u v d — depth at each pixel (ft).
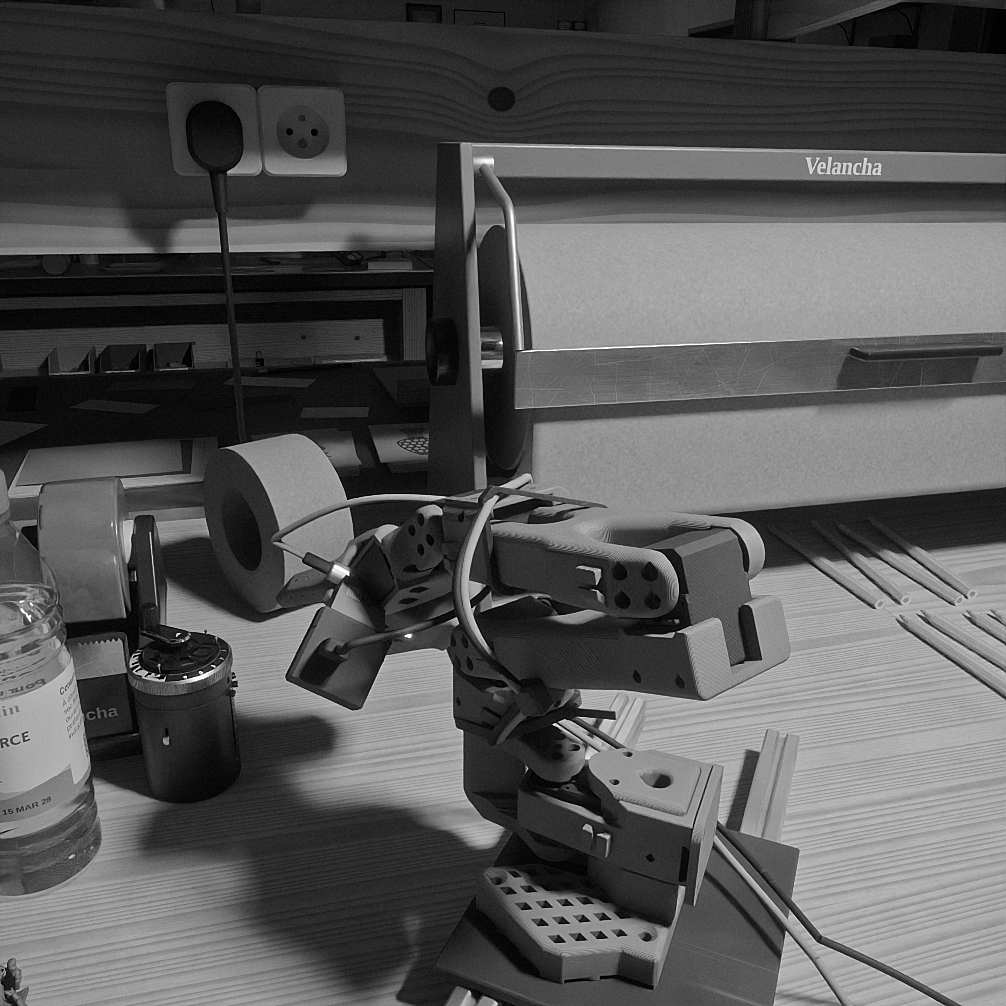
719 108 2.755
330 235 2.589
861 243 2.364
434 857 1.595
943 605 2.512
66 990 1.333
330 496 2.275
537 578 1.160
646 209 2.806
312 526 2.236
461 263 2.146
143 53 2.314
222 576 2.592
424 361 5.127
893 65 2.852
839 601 2.523
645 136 2.726
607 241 2.200
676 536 1.098
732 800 1.749
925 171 2.575
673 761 1.339
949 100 2.944
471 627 1.146
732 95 2.751
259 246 2.550
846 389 2.274
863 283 2.294
